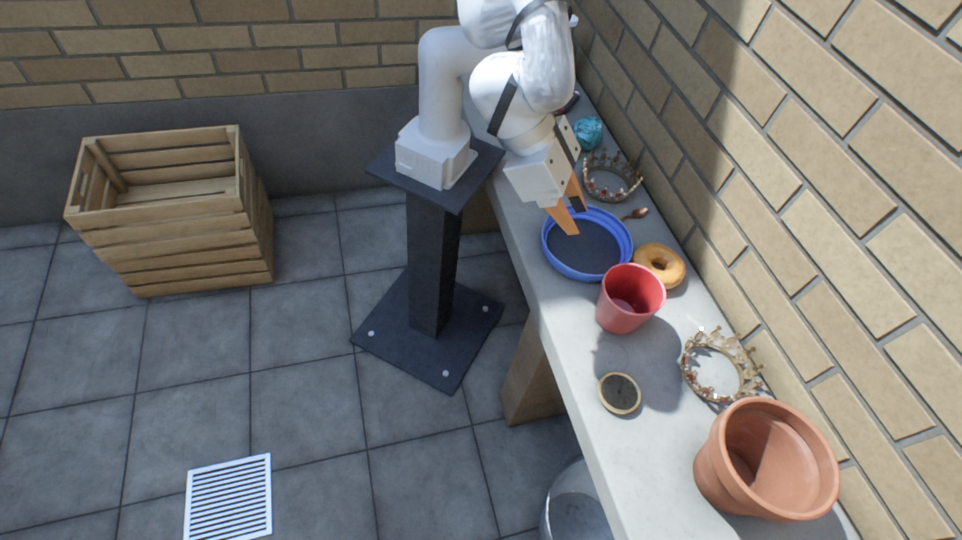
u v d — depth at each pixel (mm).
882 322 646
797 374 793
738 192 852
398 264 1744
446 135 941
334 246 1760
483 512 1304
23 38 1228
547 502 1095
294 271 1680
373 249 1770
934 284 580
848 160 657
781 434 699
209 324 1533
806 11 683
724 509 703
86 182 1333
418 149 940
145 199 1514
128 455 1293
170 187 1553
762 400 679
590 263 963
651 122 1060
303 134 1664
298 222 1805
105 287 1569
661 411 803
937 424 603
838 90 656
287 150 1700
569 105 1236
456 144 960
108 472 1265
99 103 1410
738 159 840
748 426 720
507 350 1592
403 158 965
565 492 1352
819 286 728
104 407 1356
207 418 1369
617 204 1074
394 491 1311
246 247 1468
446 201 970
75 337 1463
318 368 1488
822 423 757
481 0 556
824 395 747
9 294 1520
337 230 1803
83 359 1427
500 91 565
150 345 1473
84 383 1388
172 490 1257
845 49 639
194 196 1552
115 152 1541
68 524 1190
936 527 619
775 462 715
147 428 1337
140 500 1236
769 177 784
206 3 1270
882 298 642
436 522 1279
